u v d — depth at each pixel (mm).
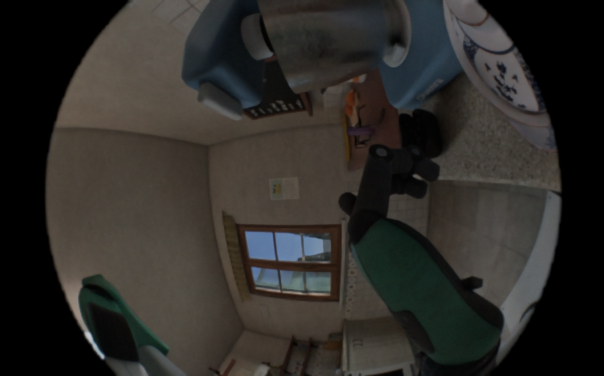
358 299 1535
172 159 1172
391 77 167
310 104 909
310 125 1445
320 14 68
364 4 57
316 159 1483
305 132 1475
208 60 94
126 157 654
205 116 919
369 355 972
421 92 122
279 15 68
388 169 105
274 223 1624
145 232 836
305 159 1502
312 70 124
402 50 102
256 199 1634
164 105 587
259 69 175
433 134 138
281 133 1518
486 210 515
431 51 65
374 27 77
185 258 1252
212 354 1078
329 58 109
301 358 1409
